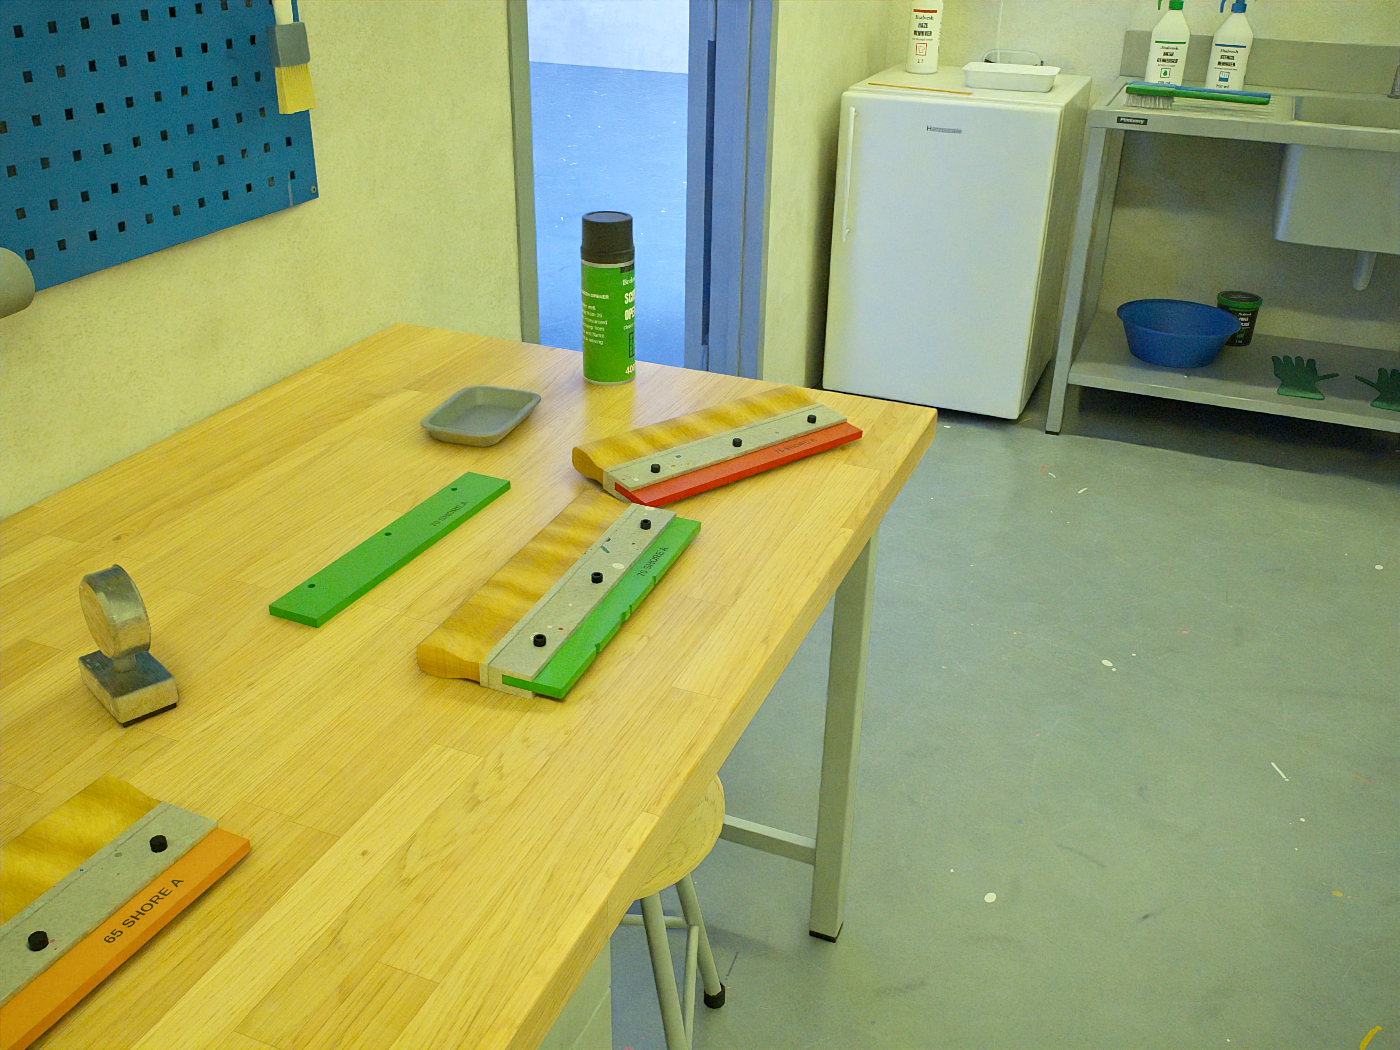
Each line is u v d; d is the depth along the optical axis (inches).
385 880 32.22
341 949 30.17
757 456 53.87
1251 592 109.62
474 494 50.86
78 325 51.26
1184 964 72.38
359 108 64.79
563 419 58.68
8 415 49.03
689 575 46.14
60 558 46.48
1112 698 95.34
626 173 250.06
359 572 45.22
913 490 126.26
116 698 37.02
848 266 138.46
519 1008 28.72
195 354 57.50
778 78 120.06
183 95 54.03
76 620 42.78
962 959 72.43
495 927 30.87
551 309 174.66
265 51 56.79
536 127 290.51
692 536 47.85
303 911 31.23
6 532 48.16
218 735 37.37
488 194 77.45
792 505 51.27
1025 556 114.63
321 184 63.21
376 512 50.12
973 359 137.40
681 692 39.68
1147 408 146.33
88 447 52.89
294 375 63.02
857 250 137.35
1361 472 131.79
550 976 29.60
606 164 257.03
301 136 59.98
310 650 41.41
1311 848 81.12
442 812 34.54
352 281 66.91
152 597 44.17
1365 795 85.85
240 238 58.74
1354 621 105.67
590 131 287.38
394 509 50.38
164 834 32.28
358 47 63.83
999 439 137.77
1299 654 101.10
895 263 136.35
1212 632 103.79
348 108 64.00
